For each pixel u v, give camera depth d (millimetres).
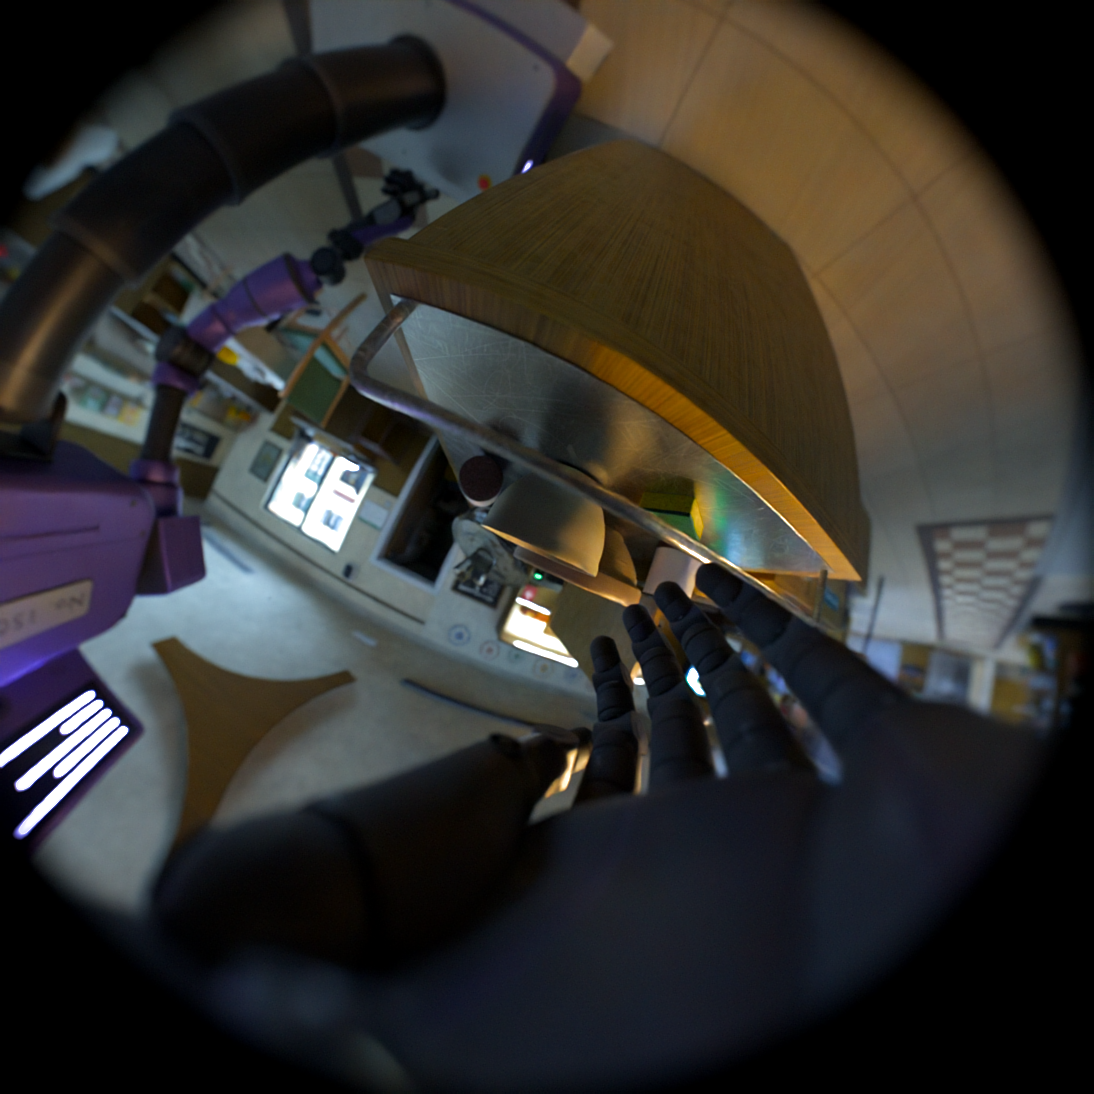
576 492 134
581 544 232
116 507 148
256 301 321
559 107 198
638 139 267
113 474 145
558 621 935
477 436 125
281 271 311
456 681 2538
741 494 162
